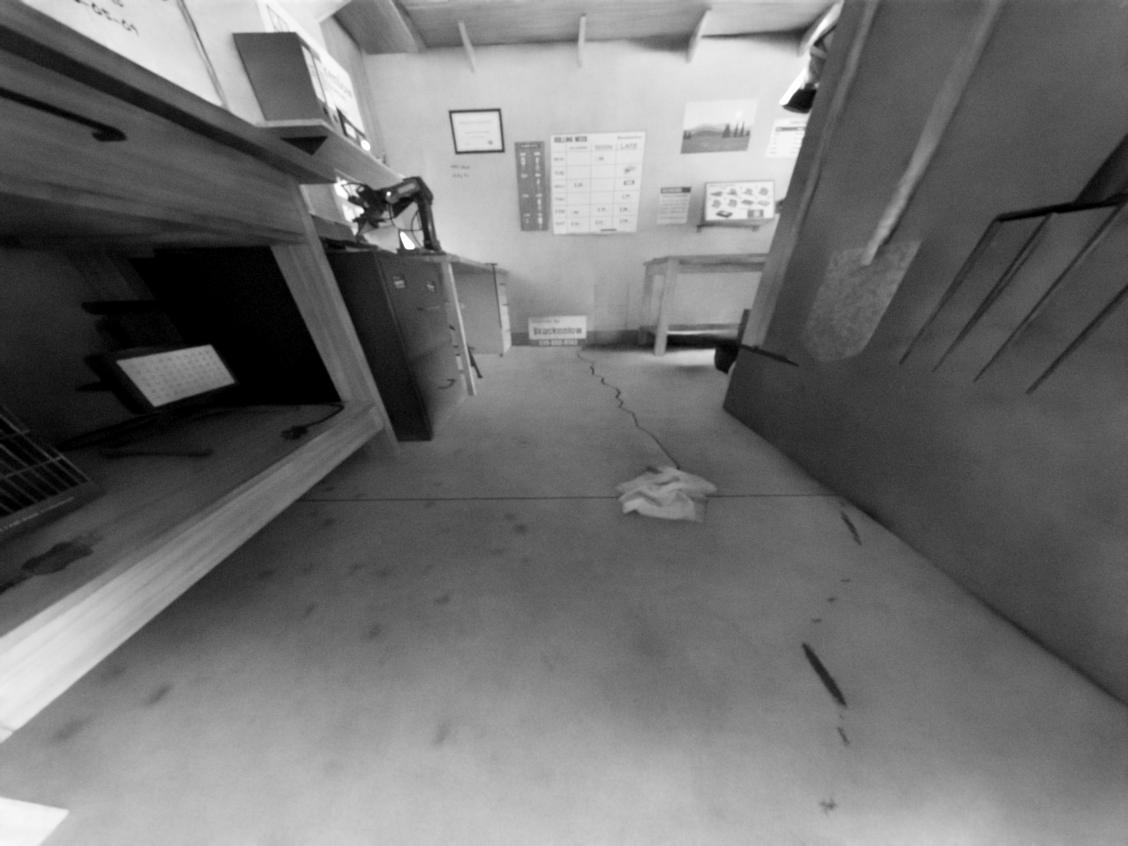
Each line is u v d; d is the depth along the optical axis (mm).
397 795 335
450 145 2097
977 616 495
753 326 1098
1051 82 430
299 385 997
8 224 509
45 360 684
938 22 552
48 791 345
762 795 329
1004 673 423
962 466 538
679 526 694
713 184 2167
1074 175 413
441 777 347
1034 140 447
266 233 576
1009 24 467
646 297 2543
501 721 390
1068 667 428
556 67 1895
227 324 893
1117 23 379
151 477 547
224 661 462
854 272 649
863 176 694
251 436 693
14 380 644
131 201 387
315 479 673
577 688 420
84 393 739
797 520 702
